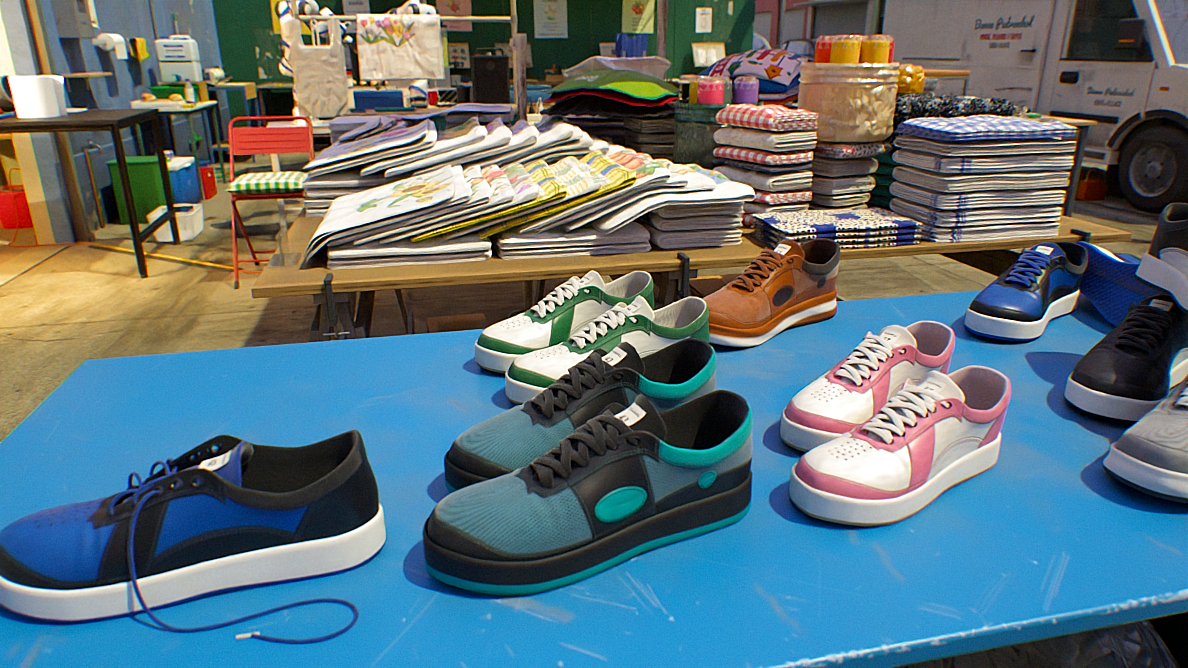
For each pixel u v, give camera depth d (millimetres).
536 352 947
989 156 1778
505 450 718
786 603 603
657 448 639
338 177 2106
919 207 1848
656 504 654
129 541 574
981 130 1727
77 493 756
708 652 554
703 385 800
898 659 564
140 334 3340
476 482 709
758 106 2101
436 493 754
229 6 9069
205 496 592
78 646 562
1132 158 5943
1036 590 617
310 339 1567
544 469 639
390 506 733
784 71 2481
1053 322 1219
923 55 8019
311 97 4195
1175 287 910
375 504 649
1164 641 1085
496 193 1670
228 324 3458
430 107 4209
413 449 837
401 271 1584
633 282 1150
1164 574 635
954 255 2237
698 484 667
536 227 1664
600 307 1071
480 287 3986
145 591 589
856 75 1910
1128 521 706
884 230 1757
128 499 620
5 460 817
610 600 607
